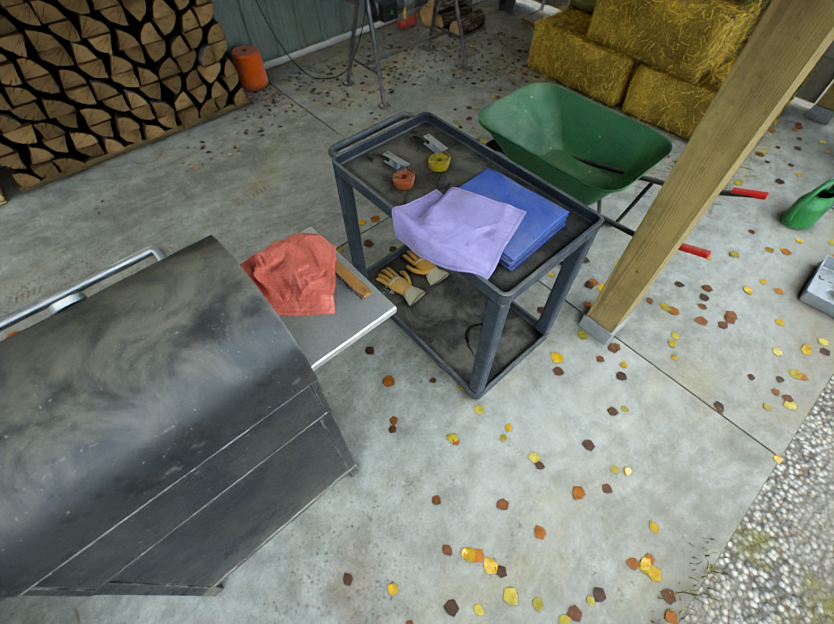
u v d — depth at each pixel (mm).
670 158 2856
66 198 2666
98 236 2468
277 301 1102
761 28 992
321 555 1520
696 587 1456
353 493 1640
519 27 4070
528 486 1650
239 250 2394
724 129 1160
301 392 967
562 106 2315
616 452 1723
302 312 1096
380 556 1516
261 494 1188
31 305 948
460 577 1478
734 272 2271
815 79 3074
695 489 1639
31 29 2260
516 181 1463
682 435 1762
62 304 859
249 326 841
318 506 1614
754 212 2541
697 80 2711
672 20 2614
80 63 2479
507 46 3840
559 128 2357
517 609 1424
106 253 2389
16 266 2337
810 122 3089
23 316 942
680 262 2316
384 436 1769
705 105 2756
